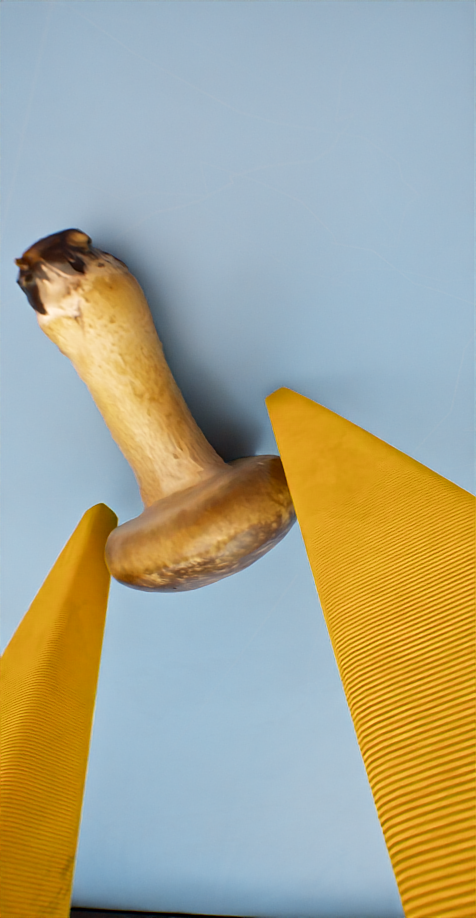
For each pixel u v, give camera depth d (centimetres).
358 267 7.2
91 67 6.0
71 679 6.0
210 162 6.5
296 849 18.9
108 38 5.9
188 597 11.2
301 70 5.9
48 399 8.7
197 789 16.5
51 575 7.6
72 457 9.3
